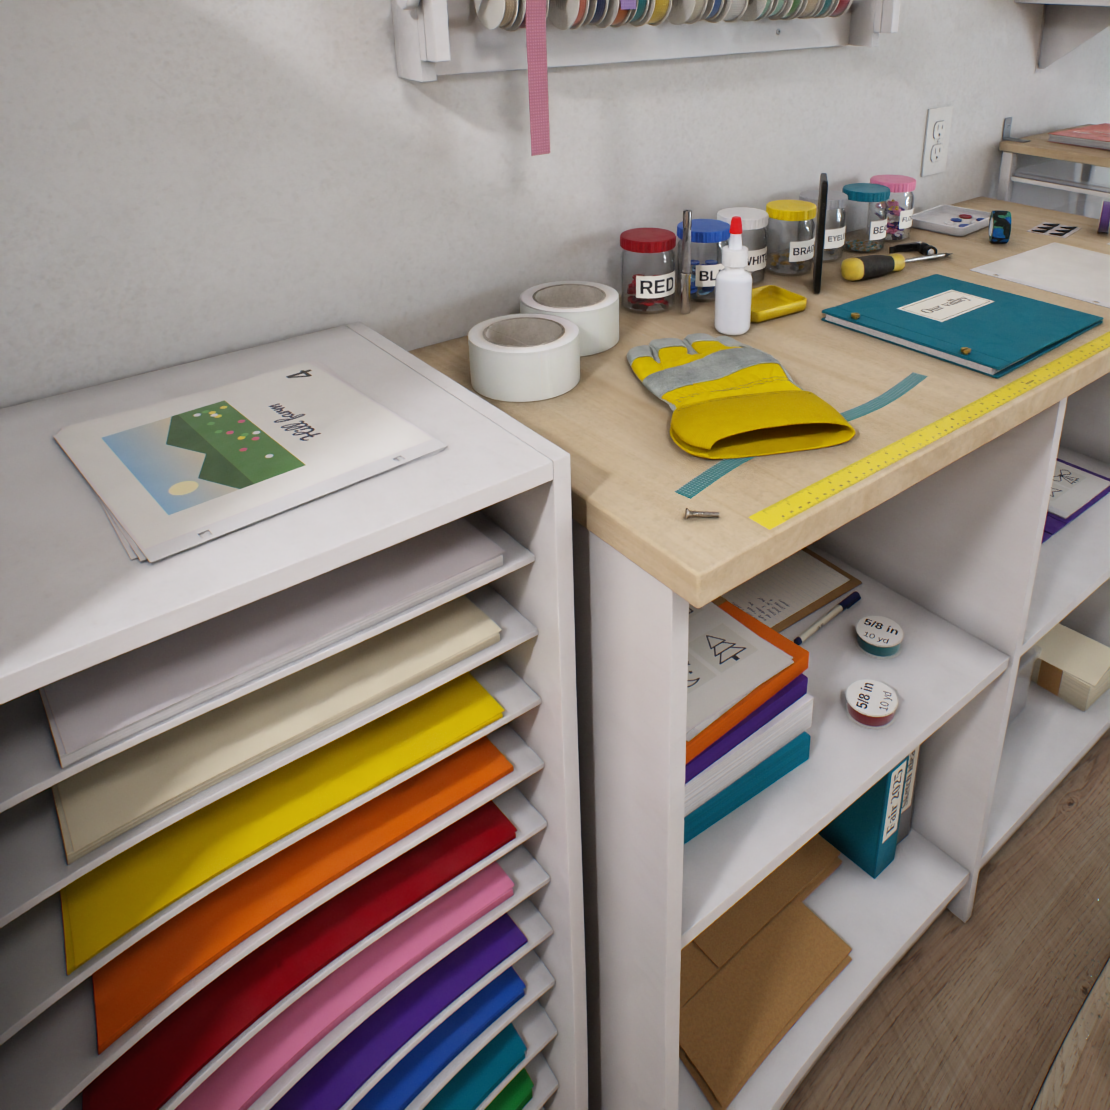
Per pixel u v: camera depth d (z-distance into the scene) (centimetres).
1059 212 160.5
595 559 74.4
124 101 77.0
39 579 54.6
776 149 132.1
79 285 78.5
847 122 140.9
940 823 132.3
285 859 71.1
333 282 93.6
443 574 69.7
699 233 113.0
